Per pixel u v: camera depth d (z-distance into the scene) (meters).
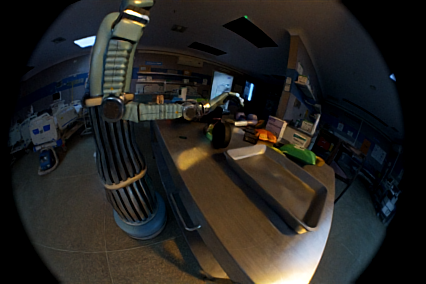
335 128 3.145
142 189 0.565
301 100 1.721
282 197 0.231
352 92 1.233
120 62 0.212
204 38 2.085
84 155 1.321
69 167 0.971
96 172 1.128
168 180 1.015
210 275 0.379
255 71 4.365
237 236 0.150
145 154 1.751
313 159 0.337
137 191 0.529
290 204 0.210
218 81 6.533
